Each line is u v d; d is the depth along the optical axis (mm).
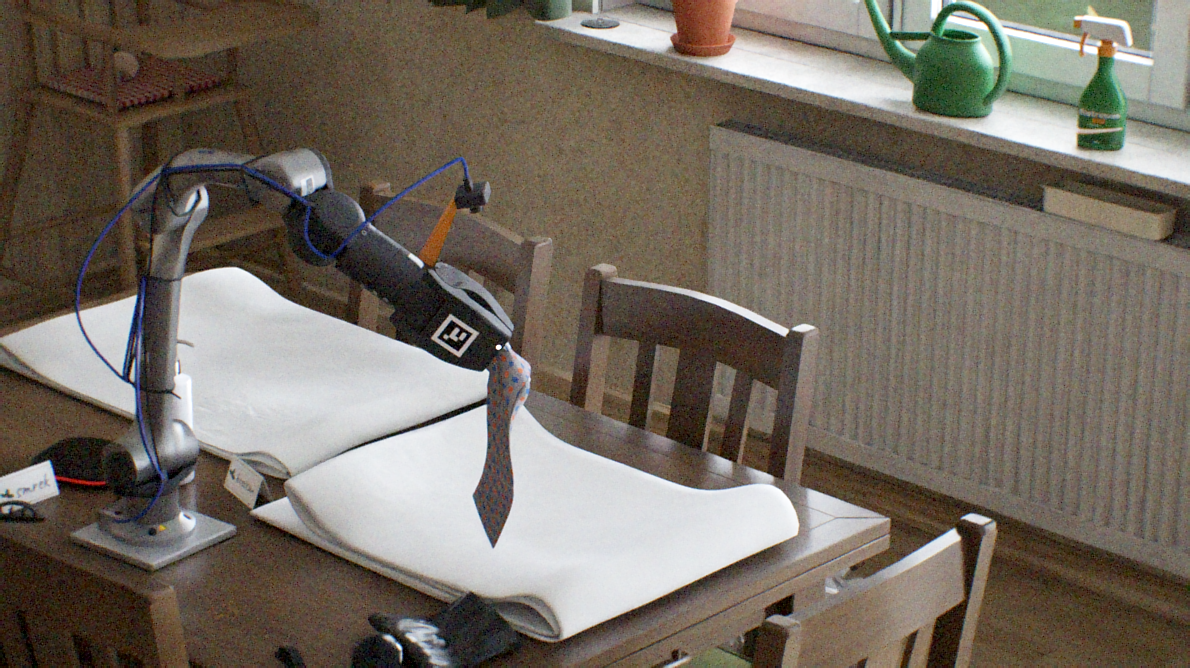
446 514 3911
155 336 3760
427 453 4044
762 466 6063
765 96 5834
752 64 5742
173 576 3790
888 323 5637
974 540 3553
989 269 5436
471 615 3636
